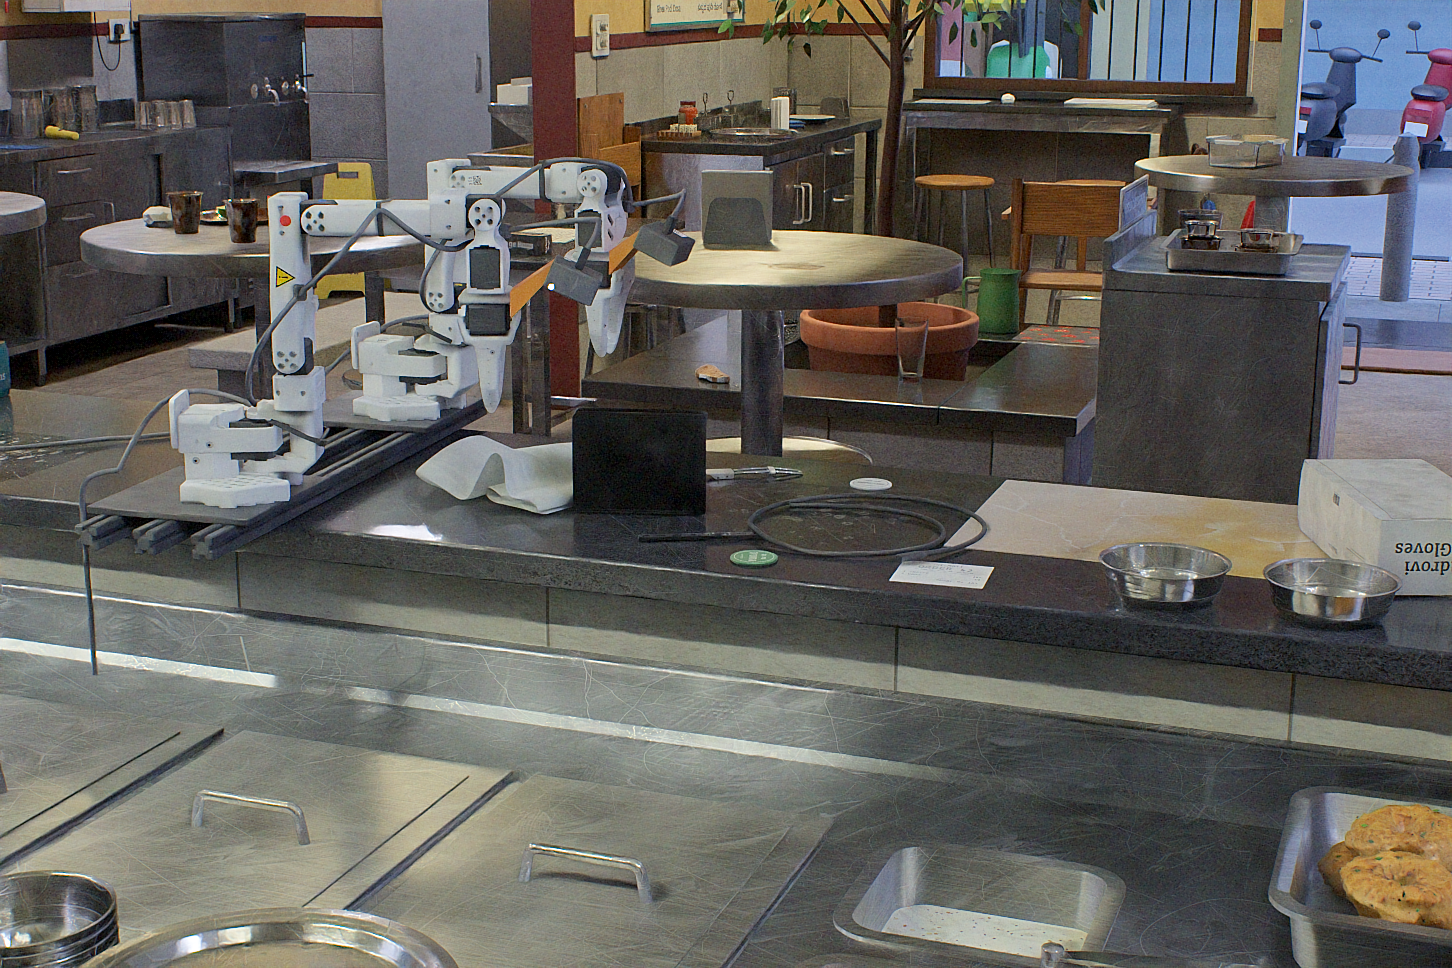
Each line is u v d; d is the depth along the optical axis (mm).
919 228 8728
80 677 1786
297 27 8804
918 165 8741
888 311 5621
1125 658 1526
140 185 7859
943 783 1561
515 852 1418
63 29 8040
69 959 1156
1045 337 5926
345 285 9415
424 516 1742
